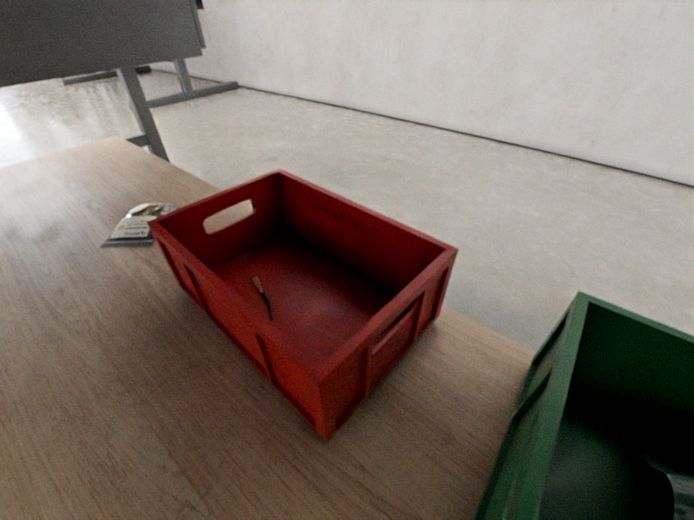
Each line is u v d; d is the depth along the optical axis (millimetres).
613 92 1102
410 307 397
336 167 1238
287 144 1441
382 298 409
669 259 788
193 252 420
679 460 255
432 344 372
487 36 1262
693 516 183
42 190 695
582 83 1146
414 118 1654
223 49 2349
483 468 272
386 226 364
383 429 299
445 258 307
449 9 1297
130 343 377
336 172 1202
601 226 905
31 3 475
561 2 1069
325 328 373
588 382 304
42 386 334
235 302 266
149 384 336
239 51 2248
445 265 311
